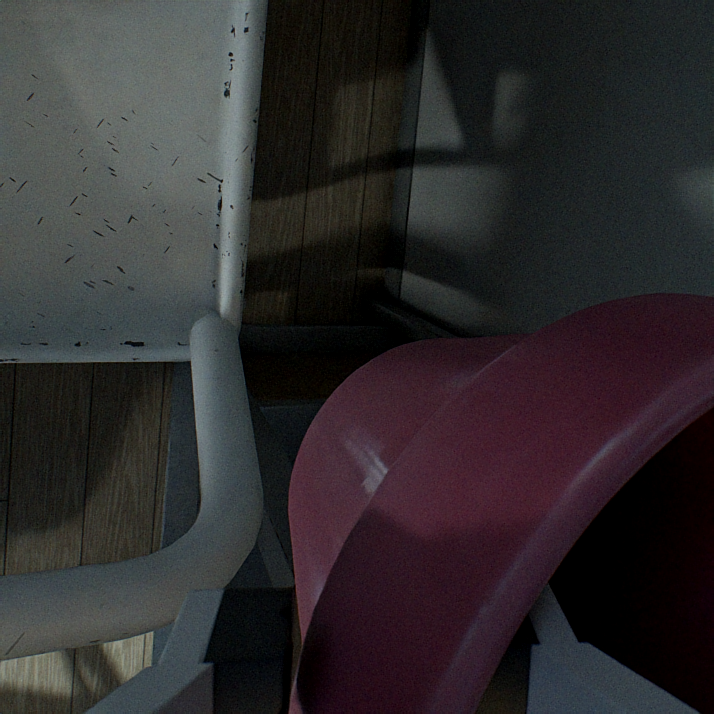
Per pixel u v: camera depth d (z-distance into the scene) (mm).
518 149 869
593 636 194
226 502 263
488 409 100
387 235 1253
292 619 95
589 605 201
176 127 360
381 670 82
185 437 1002
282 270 1176
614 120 702
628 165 678
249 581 677
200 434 298
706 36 596
